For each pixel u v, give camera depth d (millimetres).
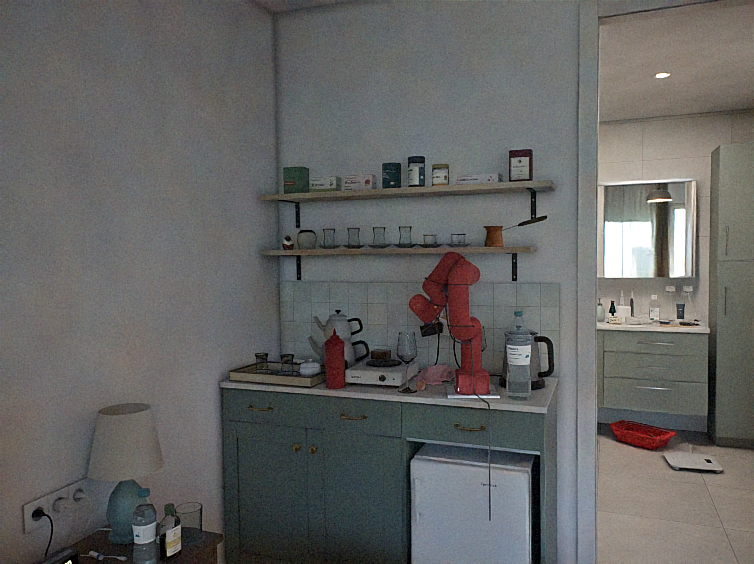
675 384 4347
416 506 2246
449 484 2242
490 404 2172
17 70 1711
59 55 1839
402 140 2799
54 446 1830
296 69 2974
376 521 2370
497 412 2170
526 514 2148
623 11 2430
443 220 2749
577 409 2570
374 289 2873
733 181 4217
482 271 2697
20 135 1719
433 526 2273
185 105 2379
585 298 2535
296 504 2486
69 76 1873
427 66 2739
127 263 2098
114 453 1793
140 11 2153
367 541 2388
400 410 2302
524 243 2626
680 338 4321
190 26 2407
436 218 2760
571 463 2603
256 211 2859
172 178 2310
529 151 2443
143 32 2166
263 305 2922
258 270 2878
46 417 1803
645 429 4555
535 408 2116
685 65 3402
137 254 2142
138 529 1687
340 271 2945
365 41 2839
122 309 2078
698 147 4636
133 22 2121
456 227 2729
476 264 2705
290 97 2994
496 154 2649
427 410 2263
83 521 1933
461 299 2196
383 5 2799
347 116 2891
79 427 1914
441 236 2756
